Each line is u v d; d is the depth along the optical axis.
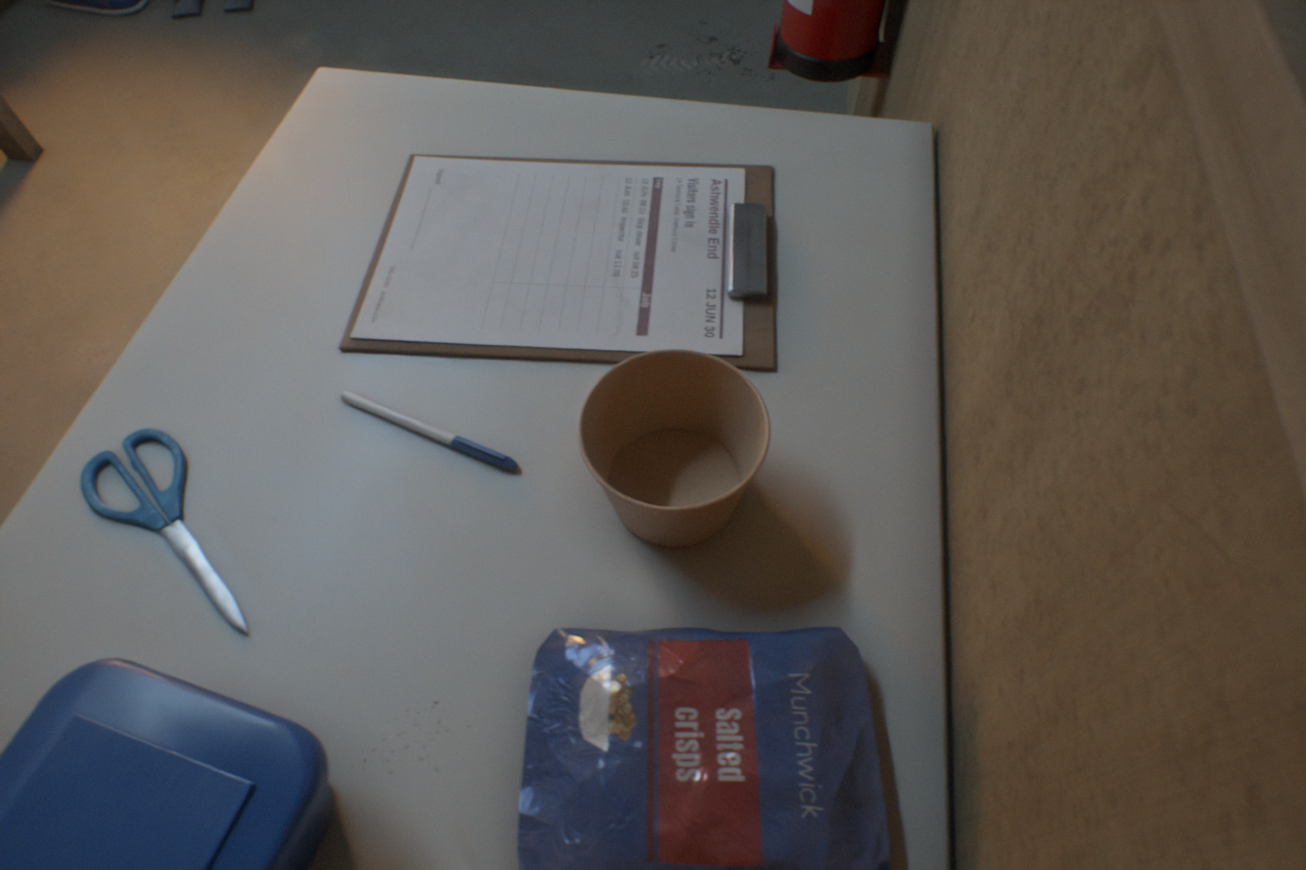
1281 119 0.195
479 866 0.411
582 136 0.737
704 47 2.100
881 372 0.579
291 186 0.707
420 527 0.519
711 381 0.507
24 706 0.461
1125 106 0.334
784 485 0.530
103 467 0.549
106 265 1.702
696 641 0.440
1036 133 0.447
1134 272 0.305
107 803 0.359
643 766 0.400
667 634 0.445
